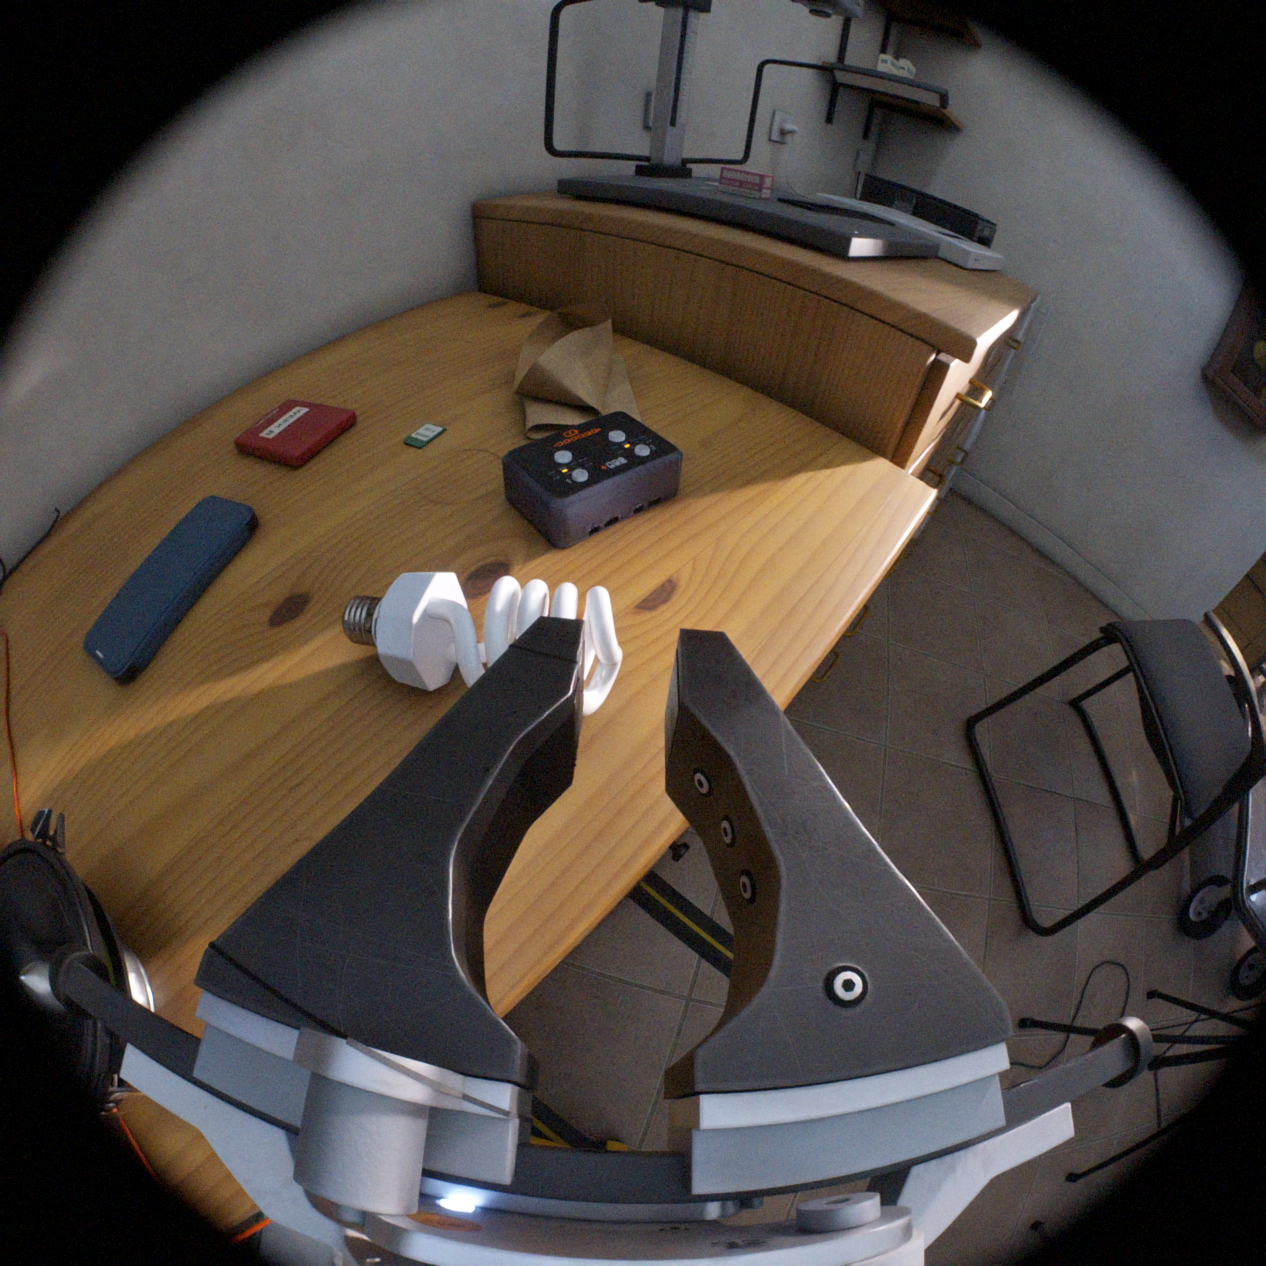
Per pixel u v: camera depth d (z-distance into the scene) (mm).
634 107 549
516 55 364
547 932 199
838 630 306
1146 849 940
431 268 565
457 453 377
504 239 544
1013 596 1425
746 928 73
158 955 155
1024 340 1192
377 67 273
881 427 421
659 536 336
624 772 244
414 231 503
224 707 239
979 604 1383
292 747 232
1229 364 616
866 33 598
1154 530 1191
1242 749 562
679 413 430
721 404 447
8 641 234
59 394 257
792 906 59
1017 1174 504
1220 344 643
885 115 926
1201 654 676
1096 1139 501
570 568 314
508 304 586
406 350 495
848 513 371
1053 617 1396
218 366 423
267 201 326
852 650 1238
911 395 381
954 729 1130
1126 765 1093
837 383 423
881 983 51
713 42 491
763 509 362
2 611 250
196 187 244
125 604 253
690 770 90
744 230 433
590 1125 636
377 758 236
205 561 281
